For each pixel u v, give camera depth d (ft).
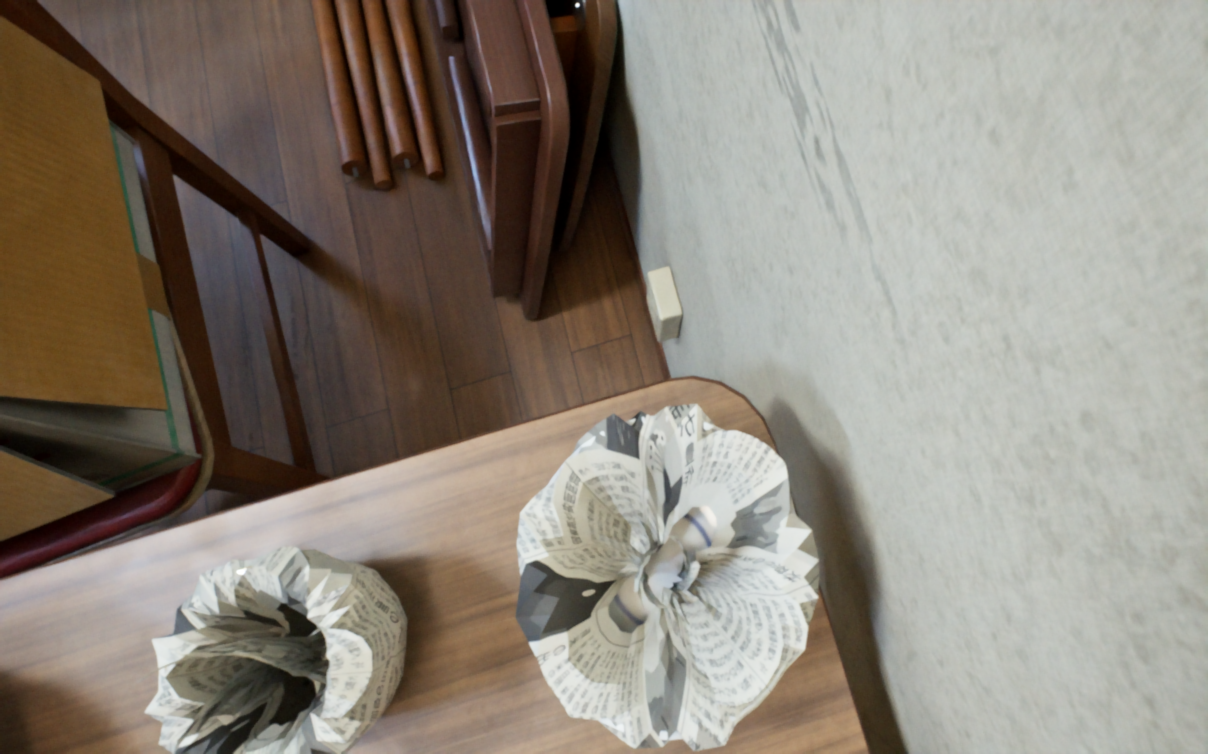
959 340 0.693
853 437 1.063
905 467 0.899
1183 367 0.438
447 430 3.563
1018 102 0.526
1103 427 0.521
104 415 1.723
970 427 0.713
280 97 3.921
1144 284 0.452
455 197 3.799
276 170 3.840
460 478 1.160
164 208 2.417
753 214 1.300
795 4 0.882
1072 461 0.567
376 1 3.914
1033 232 0.545
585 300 3.683
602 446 0.957
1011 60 0.522
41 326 1.534
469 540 1.141
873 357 0.913
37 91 1.743
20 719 1.098
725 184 1.449
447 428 3.565
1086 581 0.587
